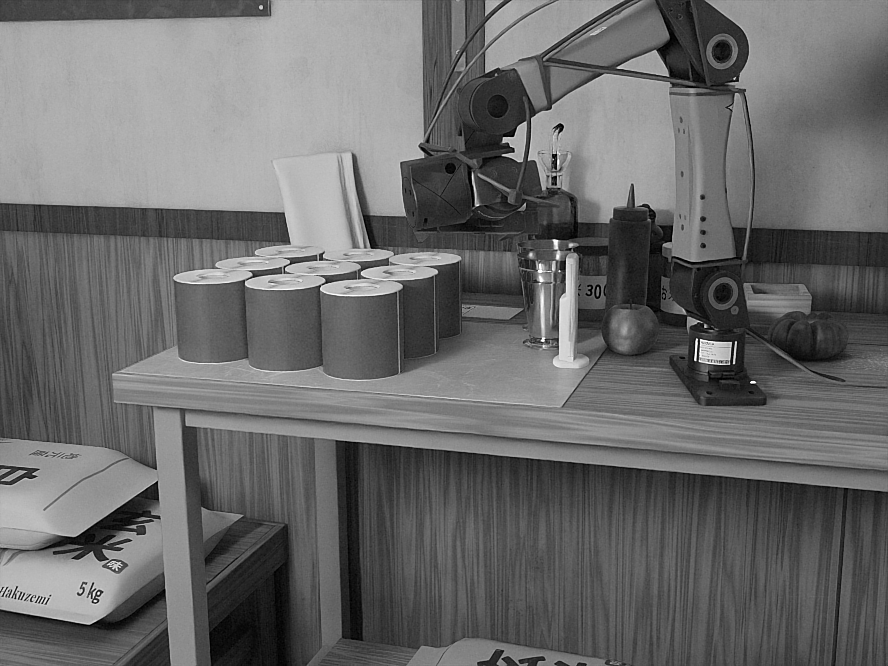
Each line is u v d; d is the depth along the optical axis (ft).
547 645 6.711
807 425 4.073
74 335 7.213
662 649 6.507
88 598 5.657
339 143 6.417
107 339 7.148
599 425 4.250
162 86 6.661
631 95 5.894
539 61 4.013
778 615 6.264
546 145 6.078
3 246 7.225
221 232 6.732
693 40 4.132
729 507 6.213
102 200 6.943
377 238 6.453
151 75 6.666
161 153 6.757
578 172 6.060
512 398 4.412
